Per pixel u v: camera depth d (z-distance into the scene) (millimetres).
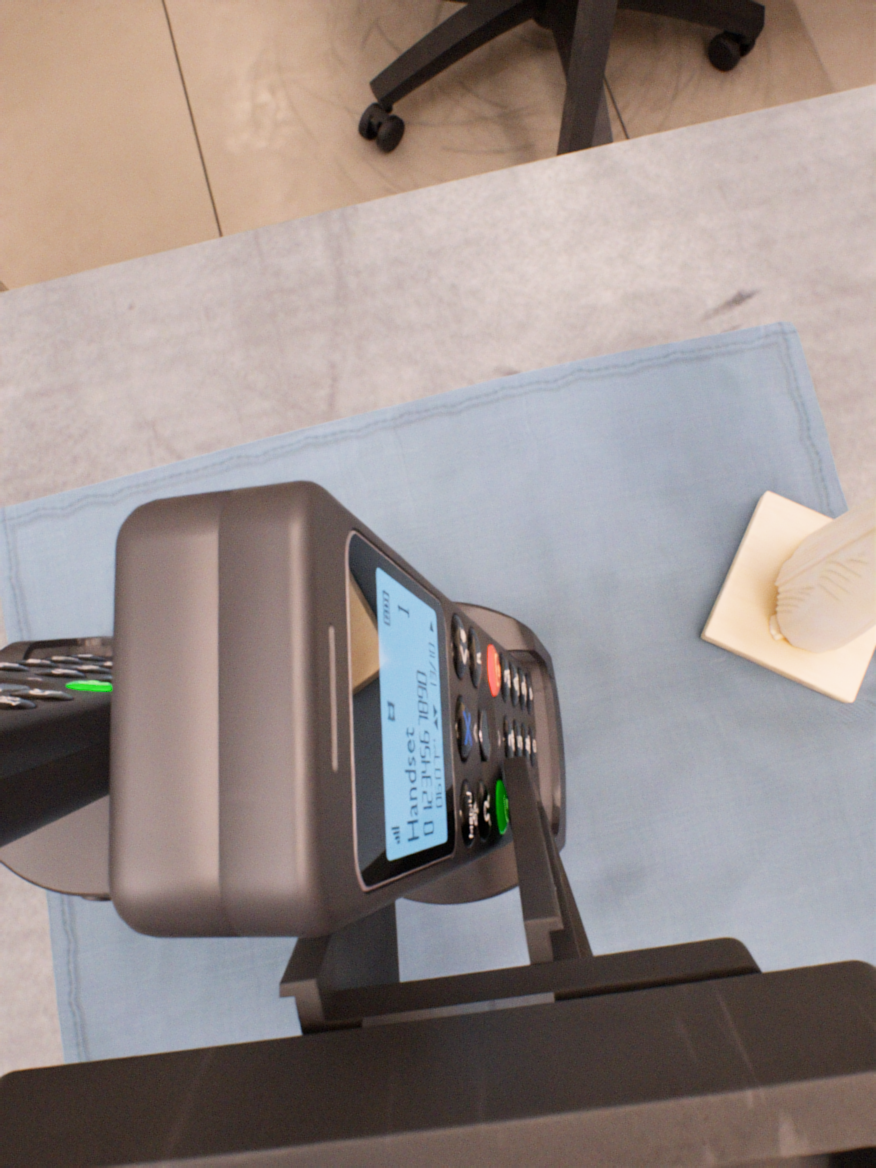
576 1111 78
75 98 1328
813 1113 77
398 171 1280
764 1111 77
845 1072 77
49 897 265
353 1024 105
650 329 295
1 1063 257
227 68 1327
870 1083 76
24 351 303
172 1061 96
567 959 111
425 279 302
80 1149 83
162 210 1283
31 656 232
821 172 304
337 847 83
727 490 282
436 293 301
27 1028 259
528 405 290
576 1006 94
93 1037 257
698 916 252
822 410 287
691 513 281
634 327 295
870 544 209
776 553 271
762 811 260
